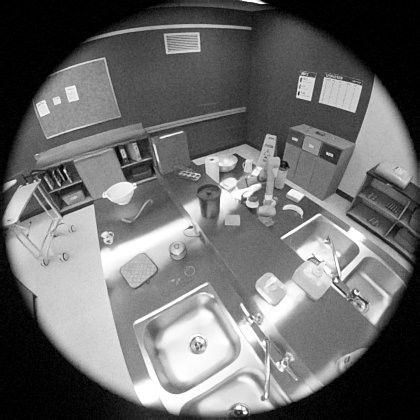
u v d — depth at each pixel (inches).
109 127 112.64
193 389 25.97
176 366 34.11
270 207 49.28
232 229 44.15
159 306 36.85
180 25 96.80
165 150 60.00
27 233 100.71
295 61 104.36
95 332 62.48
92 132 108.78
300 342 26.00
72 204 114.24
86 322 65.11
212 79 128.84
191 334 38.92
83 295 73.59
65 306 69.45
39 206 113.59
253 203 53.33
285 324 28.25
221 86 135.46
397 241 79.78
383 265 40.36
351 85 83.44
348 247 48.26
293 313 29.44
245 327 33.26
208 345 37.11
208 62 120.09
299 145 111.79
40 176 96.04
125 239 50.64
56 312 67.08
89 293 74.37
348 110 90.95
